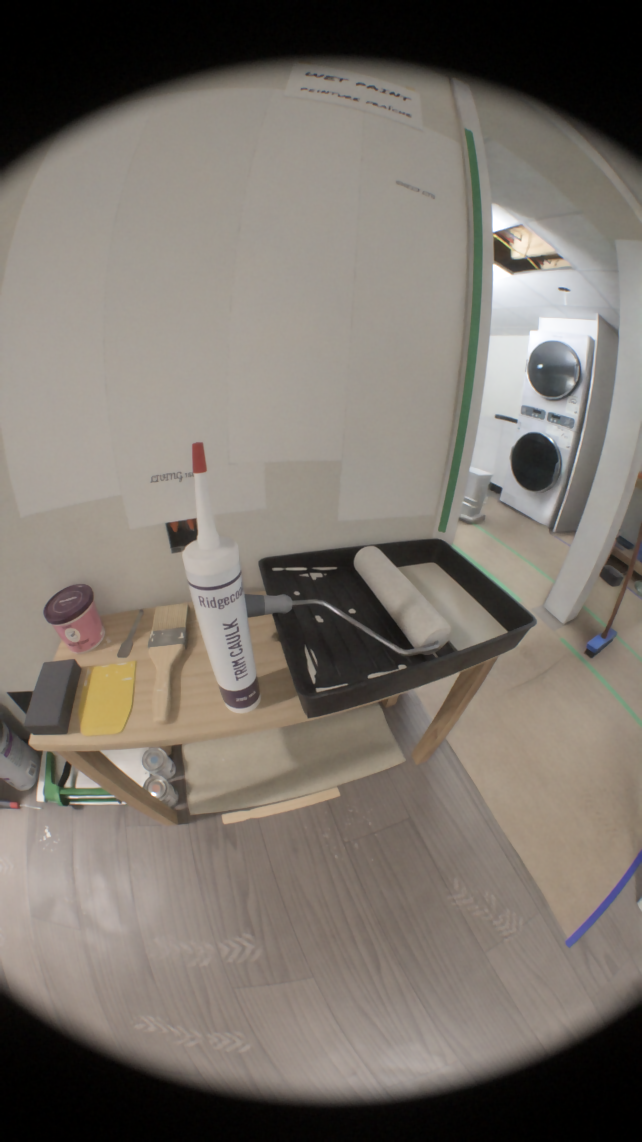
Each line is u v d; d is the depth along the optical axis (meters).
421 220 0.245
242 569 0.540
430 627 0.379
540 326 1.796
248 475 0.450
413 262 0.302
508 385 3.021
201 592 0.238
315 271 0.289
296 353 0.363
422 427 0.493
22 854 0.273
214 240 0.216
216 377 0.349
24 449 0.278
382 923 0.361
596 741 0.693
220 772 0.665
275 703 0.361
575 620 1.252
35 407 0.254
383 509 0.568
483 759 0.716
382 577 0.478
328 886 0.445
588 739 0.708
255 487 0.465
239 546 0.513
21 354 0.194
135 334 0.267
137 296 0.233
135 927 0.261
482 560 1.720
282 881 0.449
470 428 0.507
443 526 0.624
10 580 0.364
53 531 0.367
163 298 0.250
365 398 0.435
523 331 2.328
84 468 0.342
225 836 0.527
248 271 0.265
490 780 0.657
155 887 0.371
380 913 0.384
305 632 0.405
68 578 0.419
